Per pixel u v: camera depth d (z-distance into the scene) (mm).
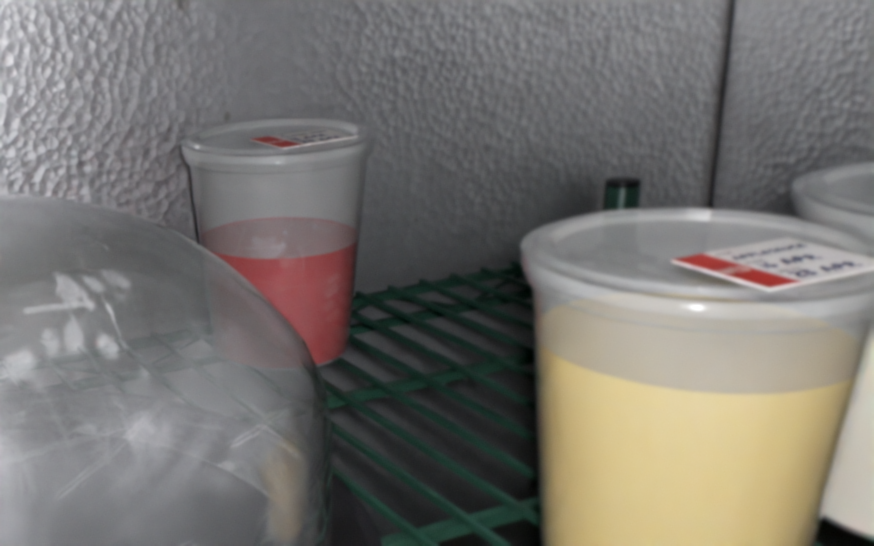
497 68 815
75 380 763
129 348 741
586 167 866
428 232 839
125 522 514
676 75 867
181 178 763
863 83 776
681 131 885
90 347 759
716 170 903
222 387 665
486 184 842
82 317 770
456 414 899
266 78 760
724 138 891
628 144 872
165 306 788
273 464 536
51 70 712
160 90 739
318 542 480
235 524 503
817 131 814
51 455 589
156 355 797
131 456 579
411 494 909
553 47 824
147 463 570
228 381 823
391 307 772
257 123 768
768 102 848
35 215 738
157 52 731
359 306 839
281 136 655
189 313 796
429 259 846
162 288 783
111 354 759
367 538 451
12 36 698
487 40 805
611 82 850
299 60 764
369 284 836
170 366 776
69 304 764
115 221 757
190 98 747
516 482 941
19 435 616
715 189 907
